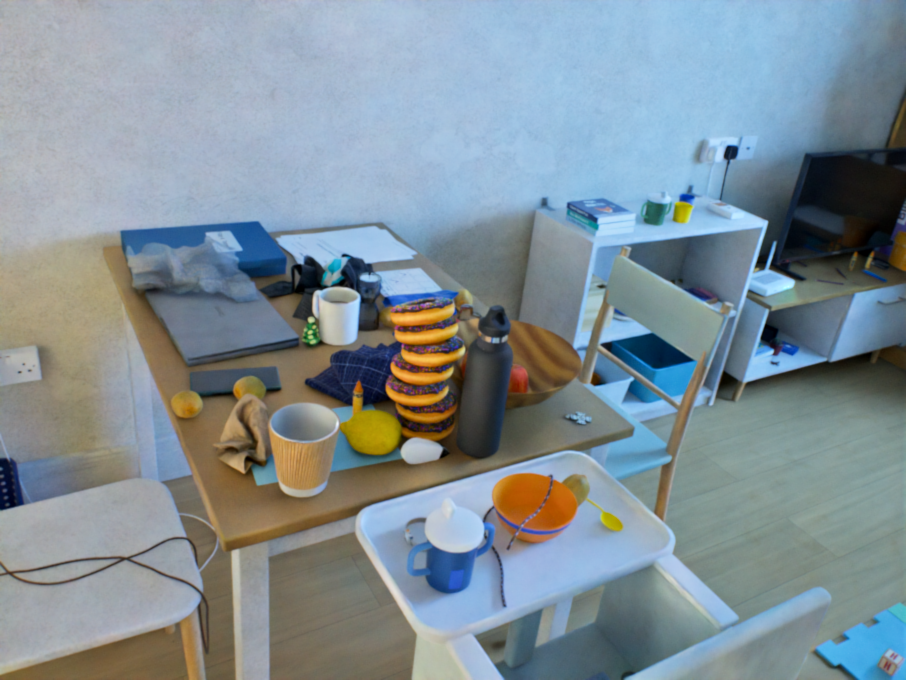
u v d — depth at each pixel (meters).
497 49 2.192
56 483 2.092
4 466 1.978
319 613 1.887
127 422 2.136
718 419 2.872
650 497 2.420
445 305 1.234
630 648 1.171
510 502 1.154
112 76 1.740
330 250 1.996
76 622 1.256
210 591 1.913
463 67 2.164
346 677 1.736
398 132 2.154
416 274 1.910
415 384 1.330
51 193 1.785
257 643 1.217
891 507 2.501
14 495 2.015
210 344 1.474
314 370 1.474
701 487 2.492
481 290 2.560
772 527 2.351
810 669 1.888
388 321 1.630
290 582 1.965
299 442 1.088
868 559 2.267
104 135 1.786
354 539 2.124
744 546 2.262
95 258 1.898
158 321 1.581
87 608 1.283
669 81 2.562
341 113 2.047
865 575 2.205
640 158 2.651
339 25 1.941
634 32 2.403
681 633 1.067
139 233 1.862
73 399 2.030
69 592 1.308
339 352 1.435
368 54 2.012
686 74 2.586
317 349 1.546
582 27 2.300
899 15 2.993
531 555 1.075
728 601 2.061
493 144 2.328
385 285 1.834
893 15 2.975
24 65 1.648
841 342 3.084
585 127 2.473
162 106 1.820
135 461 2.182
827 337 3.104
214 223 2.008
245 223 1.992
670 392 2.836
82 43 1.683
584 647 1.194
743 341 2.862
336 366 1.429
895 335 3.285
